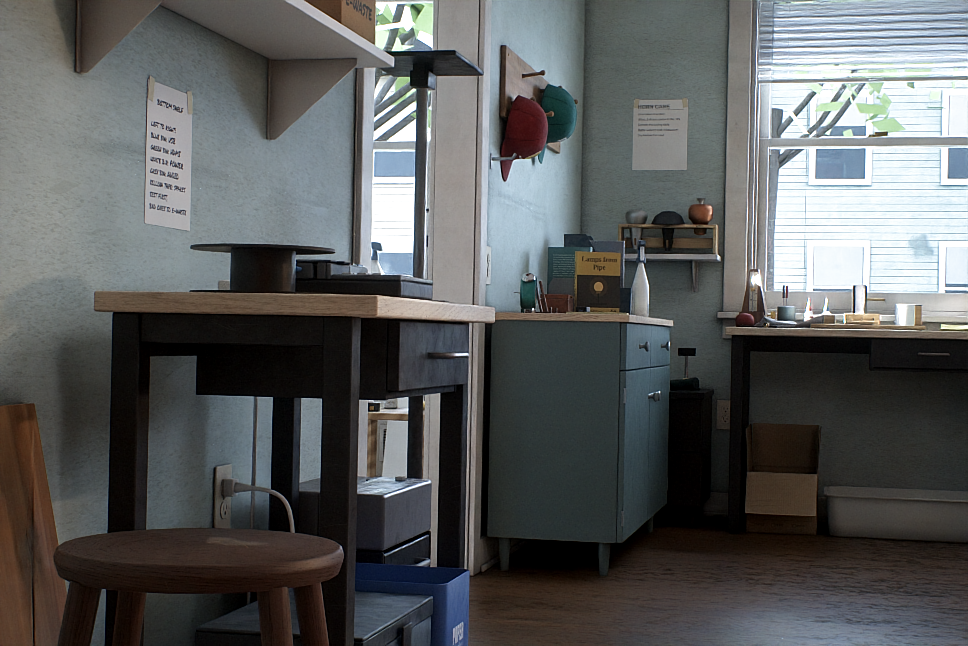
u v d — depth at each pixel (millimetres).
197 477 2633
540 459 4612
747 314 5807
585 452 4583
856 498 5615
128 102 2356
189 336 2118
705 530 5749
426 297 2462
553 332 4607
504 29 4883
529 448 4620
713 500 6199
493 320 2701
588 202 6338
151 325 2131
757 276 6013
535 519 4614
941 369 5518
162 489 2500
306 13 2492
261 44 2766
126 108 2350
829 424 6118
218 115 2691
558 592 4282
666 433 5623
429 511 3053
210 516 2691
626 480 4614
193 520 2621
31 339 2090
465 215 4546
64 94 2165
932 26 6031
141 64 2397
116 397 2136
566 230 6023
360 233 3429
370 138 3483
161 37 2464
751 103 6197
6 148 2019
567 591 4302
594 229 6331
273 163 2951
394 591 2490
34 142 2088
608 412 4569
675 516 6183
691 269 6243
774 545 5369
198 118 2609
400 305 2138
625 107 6308
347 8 2778
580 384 4588
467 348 2653
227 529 1911
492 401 4646
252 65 2839
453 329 2556
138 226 2397
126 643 1873
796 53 6143
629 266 6298
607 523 4566
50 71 2126
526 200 5267
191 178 2586
